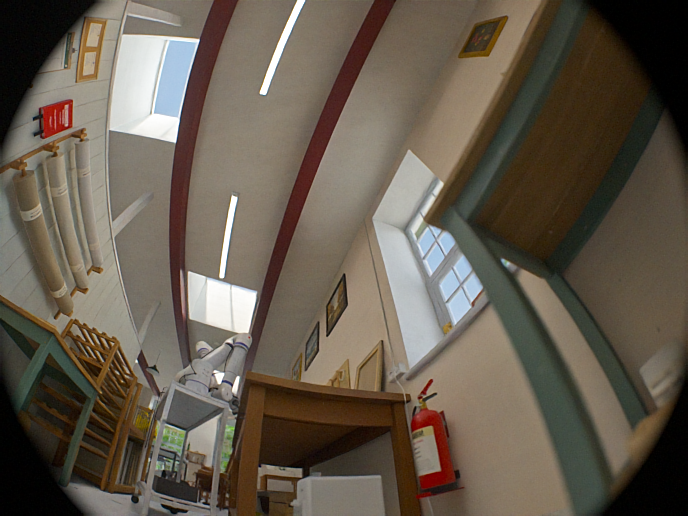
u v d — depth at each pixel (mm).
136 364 5061
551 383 239
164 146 2195
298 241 3069
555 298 694
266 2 1444
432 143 1833
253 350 4157
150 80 2226
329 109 2026
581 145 463
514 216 606
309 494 533
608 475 122
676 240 300
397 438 1097
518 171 526
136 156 2197
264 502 1411
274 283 3231
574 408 195
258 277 3382
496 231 635
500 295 376
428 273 2182
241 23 1547
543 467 485
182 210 2554
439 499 784
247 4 1430
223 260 3085
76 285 1311
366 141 2382
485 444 741
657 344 312
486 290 409
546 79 323
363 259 2613
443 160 1632
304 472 2120
